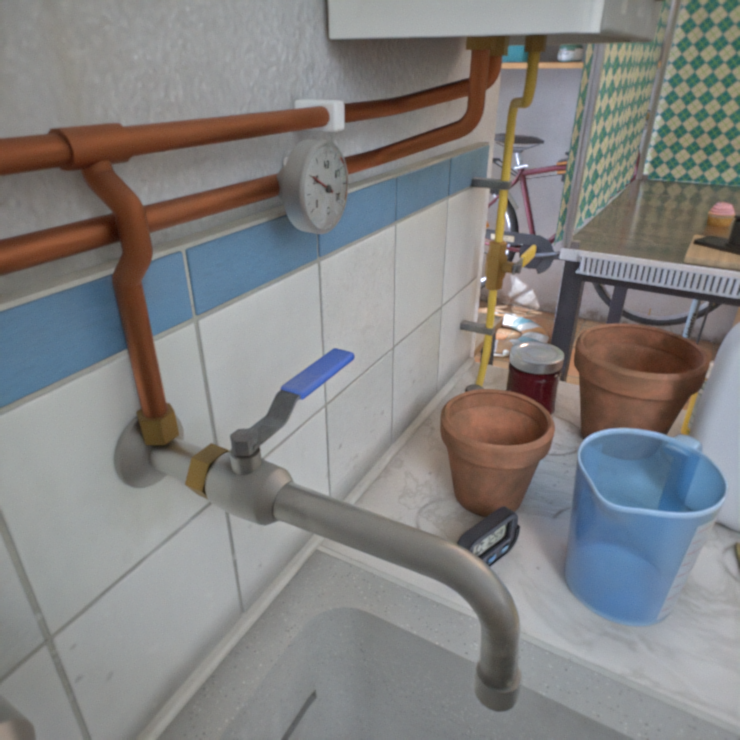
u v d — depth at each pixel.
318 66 0.475
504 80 3.003
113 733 0.414
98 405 0.337
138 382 0.340
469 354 0.990
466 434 0.690
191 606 0.460
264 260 0.440
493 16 0.402
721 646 0.512
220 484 0.329
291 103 0.455
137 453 0.357
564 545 0.616
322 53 0.476
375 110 0.500
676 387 0.664
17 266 0.257
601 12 0.378
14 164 0.249
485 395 0.685
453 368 0.928
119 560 0.380
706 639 0.518
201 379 0.409
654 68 1.997
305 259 0.488
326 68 0.486
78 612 0.361
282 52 0.432
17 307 0.283
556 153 3.027
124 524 0.376
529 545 0.616
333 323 0.554
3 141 0.247
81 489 0.340
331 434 0.605
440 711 0.547
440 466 0.736
